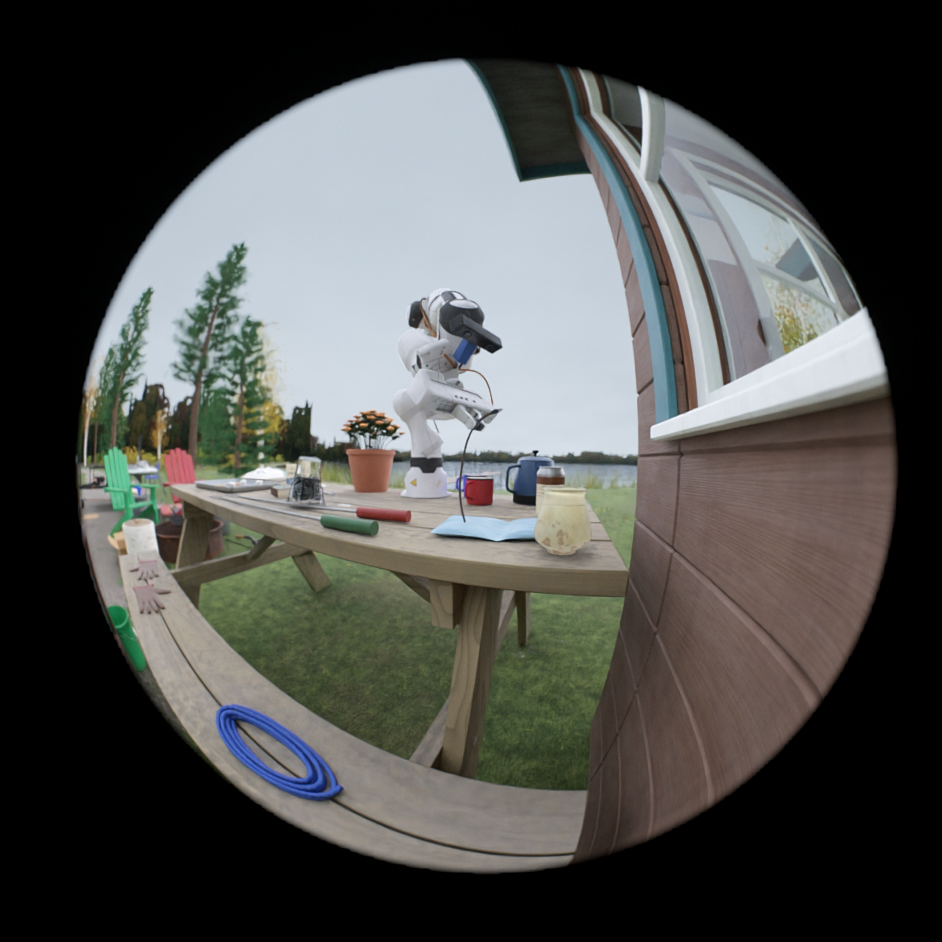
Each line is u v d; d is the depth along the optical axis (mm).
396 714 695
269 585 1464
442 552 396
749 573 169
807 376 83
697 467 305
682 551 331
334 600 1464
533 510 754
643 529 537
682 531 340
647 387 533
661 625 355
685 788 84
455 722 336
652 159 241
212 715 163
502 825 133
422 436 950
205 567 794
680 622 292
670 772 136
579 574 327
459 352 511
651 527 485
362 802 143
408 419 942
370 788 176
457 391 514
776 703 63
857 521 50
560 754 530
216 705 195
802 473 114
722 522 233
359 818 107
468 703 349
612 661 608
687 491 334
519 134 644
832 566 68
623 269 569
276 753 172
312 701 653
